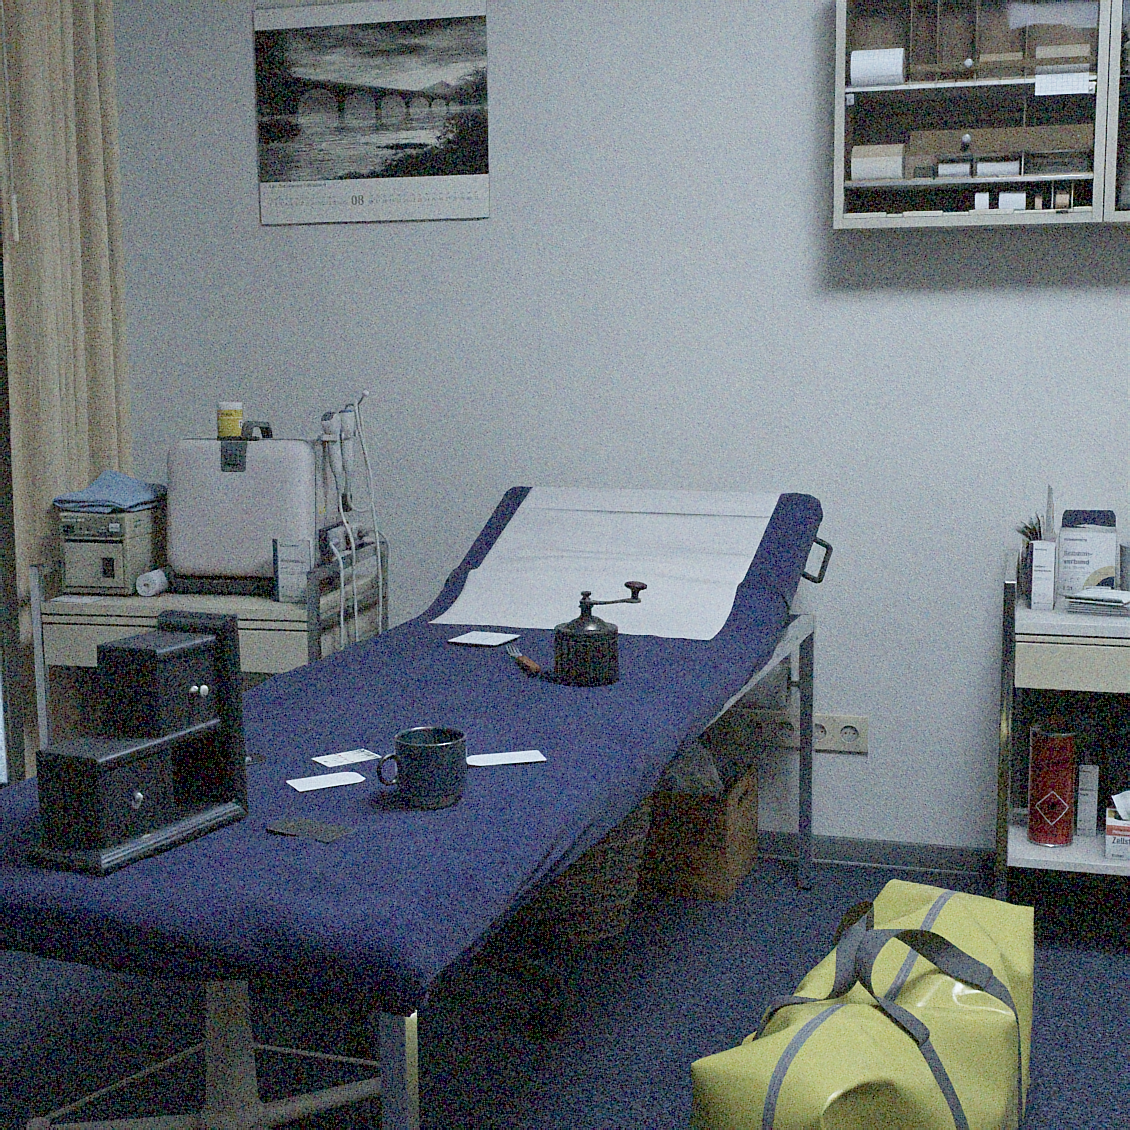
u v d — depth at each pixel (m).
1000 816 2.981
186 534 3.291
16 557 3.338
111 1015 2.833
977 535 3.404
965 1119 2.032
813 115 3.377
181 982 2.973
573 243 3.564
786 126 3.396
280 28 3.677
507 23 3.535
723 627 2.905
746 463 3.524
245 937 1.530
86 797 1.654
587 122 3.516
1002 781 2.971
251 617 3.151
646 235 3.514
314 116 3.684
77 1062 2.652
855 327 3.415
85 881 1.627
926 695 3.484
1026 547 3.165
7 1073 2.616
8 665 3.644
